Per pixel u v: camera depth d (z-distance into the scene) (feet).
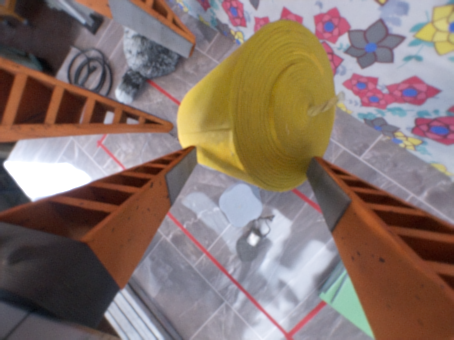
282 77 0.246
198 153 0.419
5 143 5.090
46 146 2.048
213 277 1.489
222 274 1.470
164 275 1.607
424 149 1.069
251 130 0.251
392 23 0.661
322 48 0.309
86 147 1.892
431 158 1.092
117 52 1.824
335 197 0.229
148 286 1.646
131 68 1.588
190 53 0.333
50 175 2.017
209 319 1.486
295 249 1.332
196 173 1.557
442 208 1.119
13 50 5.967
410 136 1.059
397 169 1.186
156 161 0.290
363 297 0.165
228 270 1.458
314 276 1.294
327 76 0.326
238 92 0.227
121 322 1.555
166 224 1.617
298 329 1.309
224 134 0.255
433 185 1.134
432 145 1.004
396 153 1.190
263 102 0.249
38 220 0.179
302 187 1.333
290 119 0.271
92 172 1.860
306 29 0.278
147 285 1.649
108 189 0.205
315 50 0.291
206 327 1.491
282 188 0.319
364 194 0.212
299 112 0.274
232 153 0.251
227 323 1.446
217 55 1.541
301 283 1.314
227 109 0.235
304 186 1.329
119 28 1.827
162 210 0.250
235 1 1.107
